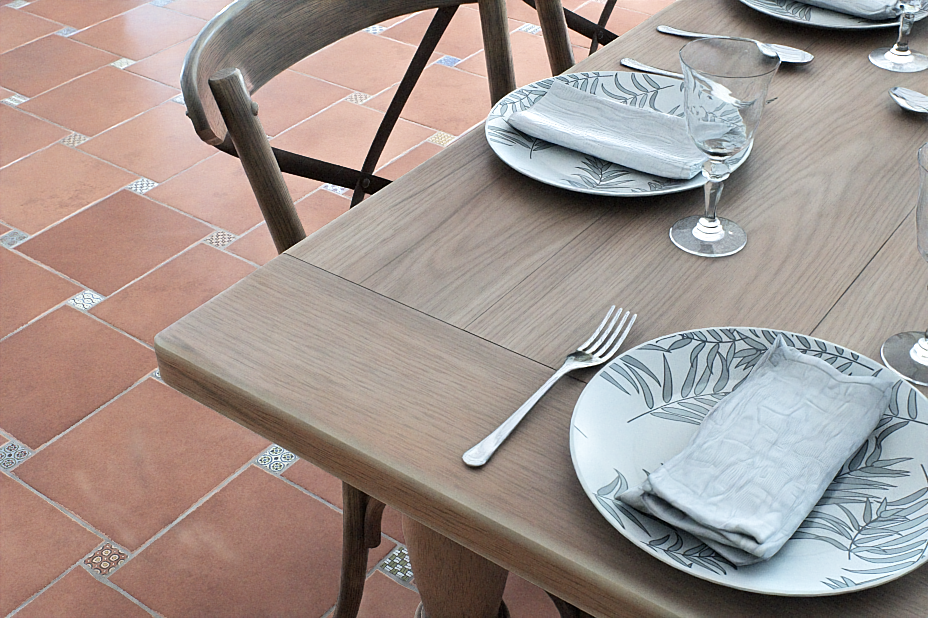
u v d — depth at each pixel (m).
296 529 1.844
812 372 0.872
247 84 1.257
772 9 1.493
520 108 1.260
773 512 0.763
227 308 0.999
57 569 1.782
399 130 2.924
